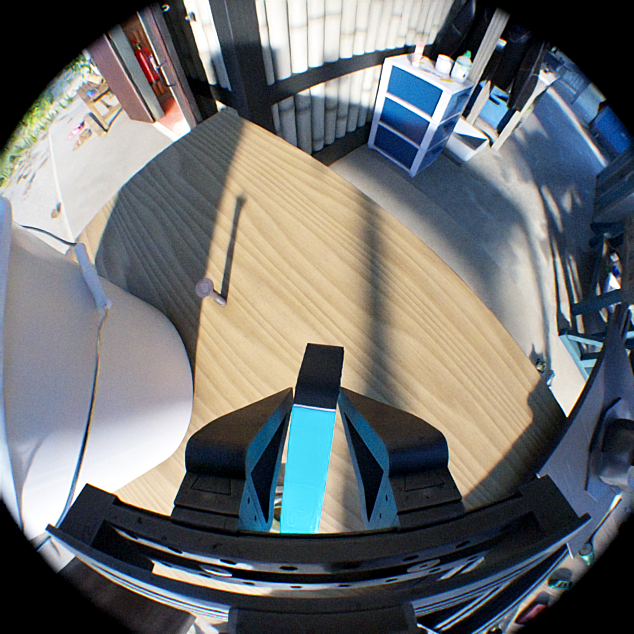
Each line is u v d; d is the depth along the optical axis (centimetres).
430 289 34.2
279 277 34.2
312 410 11.3
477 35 55.9
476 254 122.7
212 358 32.1
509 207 130.3
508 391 31.7
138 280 34.1
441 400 31.5
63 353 10.6
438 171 132.9
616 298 78.8
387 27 56.8
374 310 33.6
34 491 5.9
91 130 151.3
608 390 26.8
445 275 34.7
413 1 43.7
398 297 33.9
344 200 36.6
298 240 35.3
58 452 8.6
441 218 126.1
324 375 12.2
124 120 149.3
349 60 67.7
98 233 35.8
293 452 11.1
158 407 22.0
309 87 71.5
